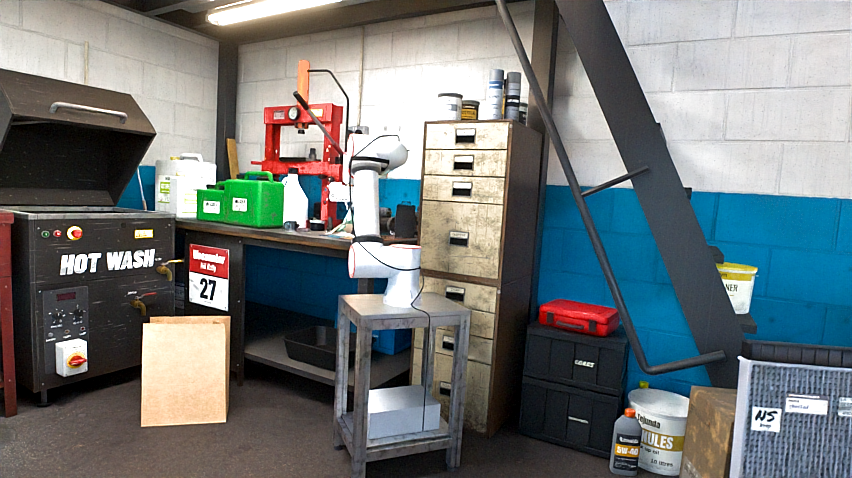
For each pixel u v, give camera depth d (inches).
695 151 84.25
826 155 74.90
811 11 74.69
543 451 77.08
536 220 93.22
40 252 76.70
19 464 63.35
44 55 100.14
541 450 77.36
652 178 65.31
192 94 131.95
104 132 106.32
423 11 106.14
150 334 76.45
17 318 79.14
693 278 63.46
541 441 80.36
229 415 82.71
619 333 78.55
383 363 94.83
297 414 84.92
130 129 94.08
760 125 79.15
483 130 77.53
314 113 100.19
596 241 68.19
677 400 76.24
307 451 72.90
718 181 82.75
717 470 42.72
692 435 48.36
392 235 92.63
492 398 79.50
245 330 110.79
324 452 72.95
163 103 124.95
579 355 76.89
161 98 124.30
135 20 116.16
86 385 90.18
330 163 99.15
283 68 131.92
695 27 83.07
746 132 80.22
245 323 116.49
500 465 72.25
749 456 38.74
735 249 81.98
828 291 75.70
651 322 89.33
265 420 81.86
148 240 92.81
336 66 122.78
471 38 104.11
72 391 87.11
